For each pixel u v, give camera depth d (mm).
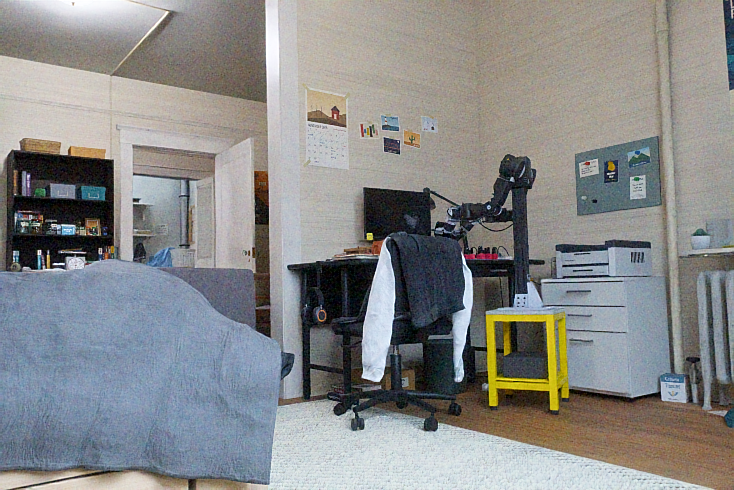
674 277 3224
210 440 1446
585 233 3747
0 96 5461
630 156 3509
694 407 2960
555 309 3030
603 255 3197
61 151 5729
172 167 7792
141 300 1465
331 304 3512
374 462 2143
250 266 5831
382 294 2582
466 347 3500
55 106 5724
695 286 3224
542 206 4005
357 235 3771
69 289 1382
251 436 1497
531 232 4072
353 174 3781
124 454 1349
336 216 3688
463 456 2187
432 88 4220
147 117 6201
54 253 5599
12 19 4785
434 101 4224
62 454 1293
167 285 1543
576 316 3306
